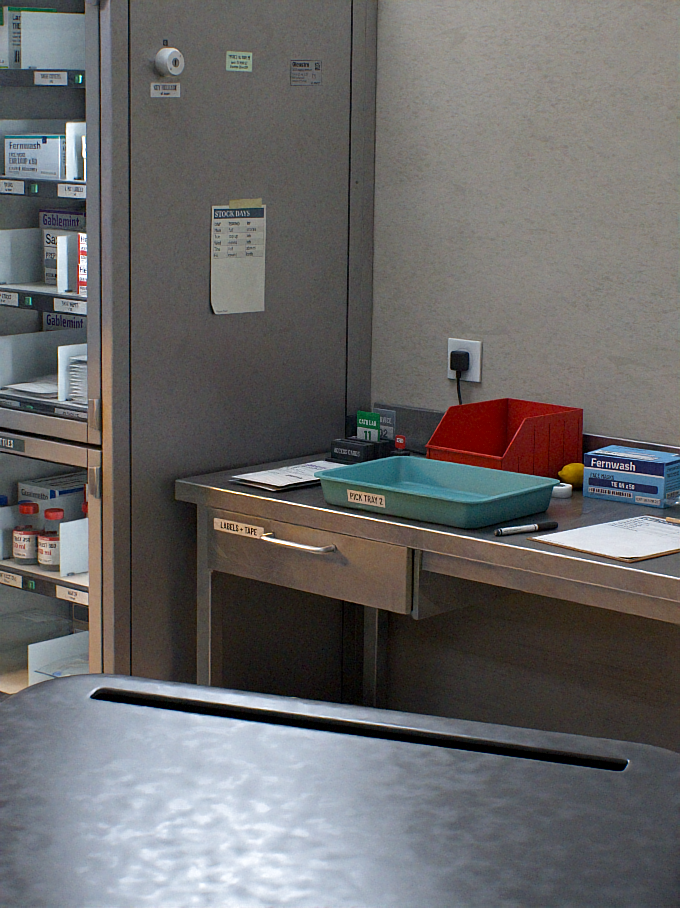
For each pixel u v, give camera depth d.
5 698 2.001
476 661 4.382
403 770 1.712
